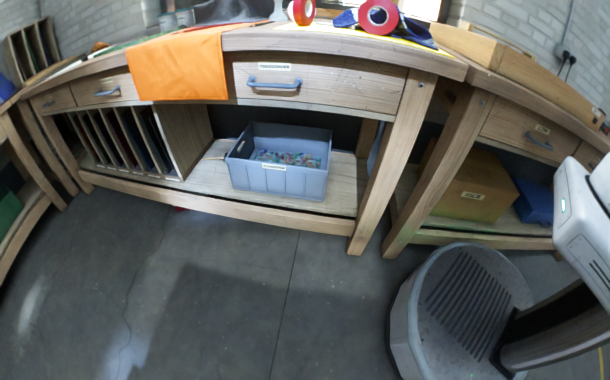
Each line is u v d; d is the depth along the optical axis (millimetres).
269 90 482
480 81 332
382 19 377
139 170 947
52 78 424
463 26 570
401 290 717
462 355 426
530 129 395
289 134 1032
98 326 577
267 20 600
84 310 603
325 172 781
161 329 652
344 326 736
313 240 1014
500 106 387
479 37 364
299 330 722
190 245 948
